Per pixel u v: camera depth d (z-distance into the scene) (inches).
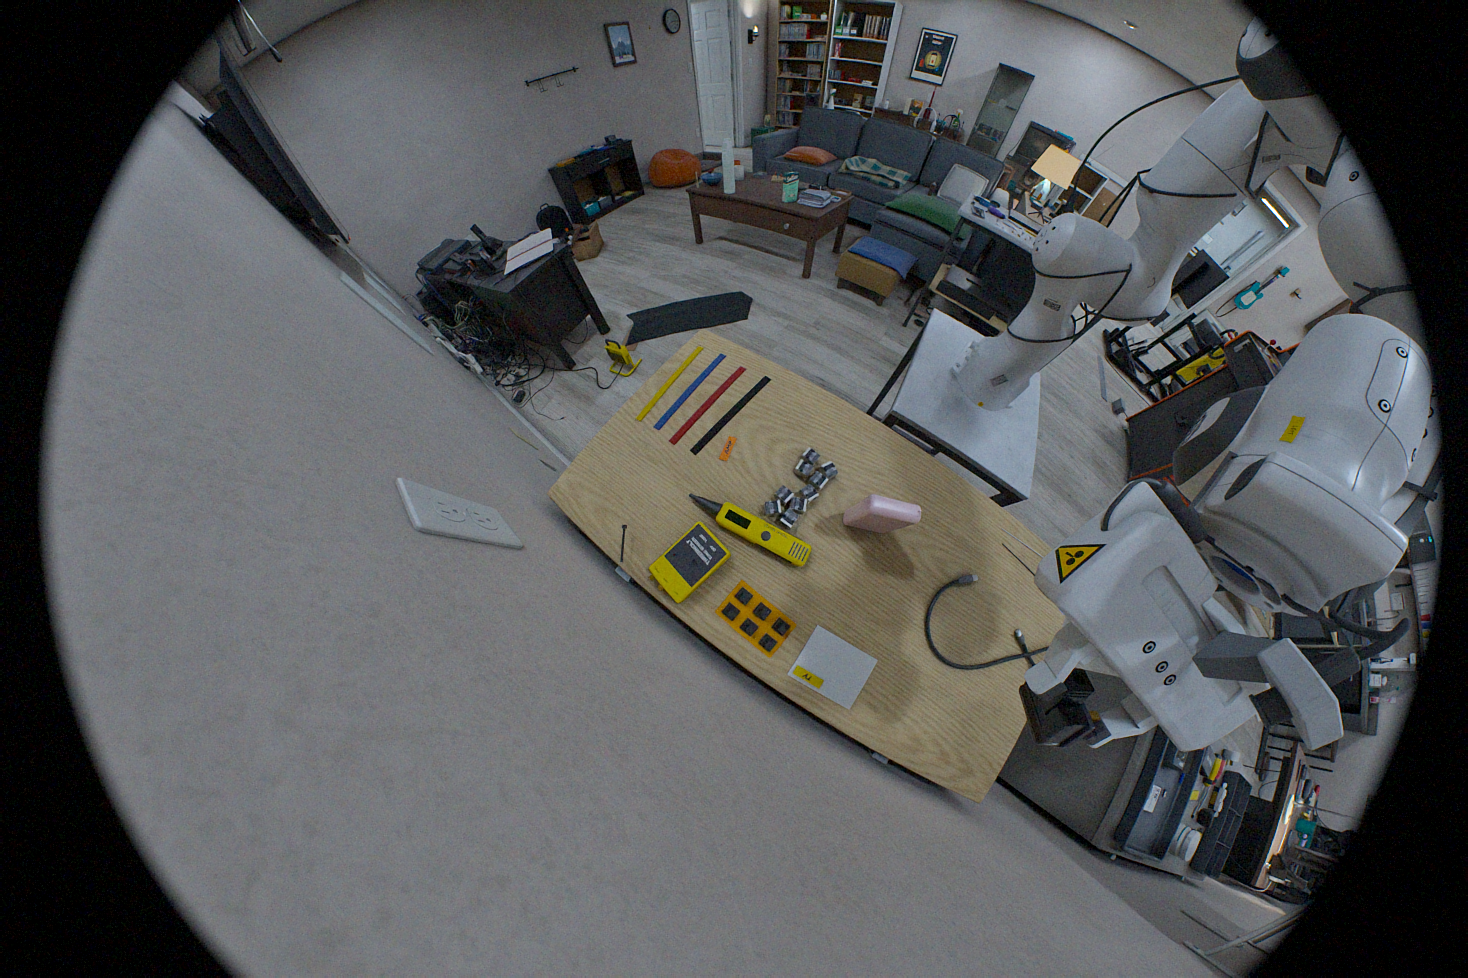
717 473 16.31
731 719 8.84
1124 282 7.07
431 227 50.17
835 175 62.23
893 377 34.95
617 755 4.49
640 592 15.85
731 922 2.11
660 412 17.82
